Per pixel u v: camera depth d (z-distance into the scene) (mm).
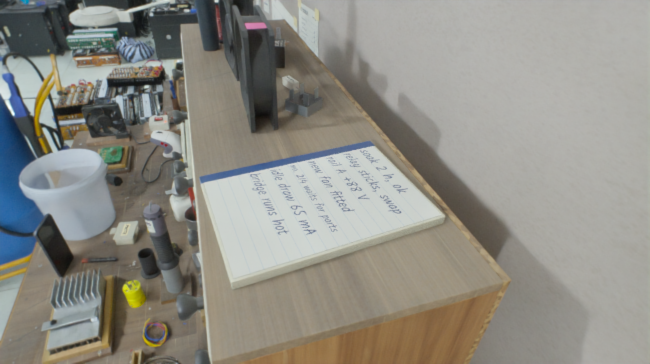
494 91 350
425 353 267
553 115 294
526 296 353
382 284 236
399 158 349
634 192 246
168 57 4364
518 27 313
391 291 232
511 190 349
